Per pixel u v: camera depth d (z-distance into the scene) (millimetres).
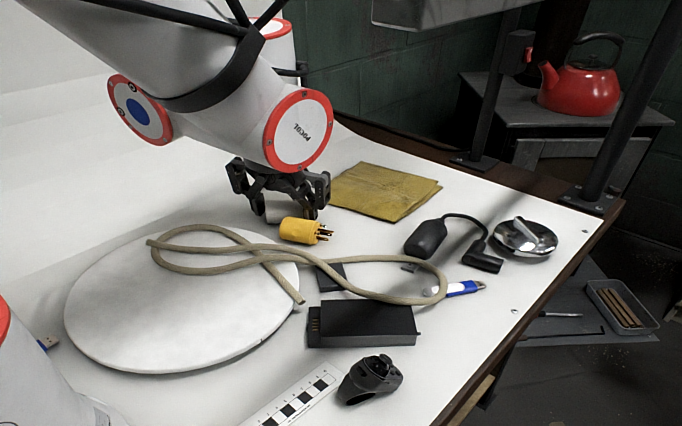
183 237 607
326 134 395
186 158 763
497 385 1245
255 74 312
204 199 719
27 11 597
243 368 461
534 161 1232
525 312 533
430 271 591
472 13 181
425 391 443
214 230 613
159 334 468
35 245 597
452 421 1000
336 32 1133
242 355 475
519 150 1205
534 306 543
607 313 1434
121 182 695
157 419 414
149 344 457
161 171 732
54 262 586
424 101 1614
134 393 435
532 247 590
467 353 482
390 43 1314
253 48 300
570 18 1247
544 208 721
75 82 673
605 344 1370
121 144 716
